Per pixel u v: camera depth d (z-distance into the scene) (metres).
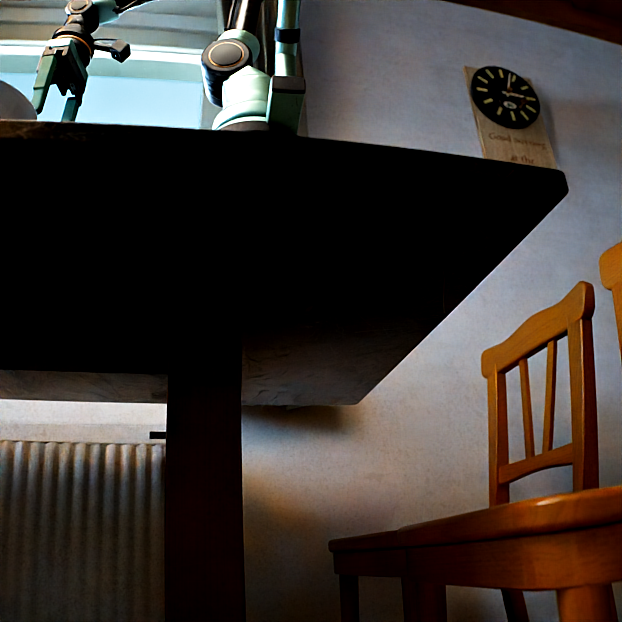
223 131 0.460
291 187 0.508
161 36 1.936
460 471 1.455
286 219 0.556
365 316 0.791
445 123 1.901
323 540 1.318
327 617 1.253
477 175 0.505
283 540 1.298
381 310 0.775
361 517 1.357
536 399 1.583
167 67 2.110
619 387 1.665
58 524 1.110
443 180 0.509
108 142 0.434
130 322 0.747
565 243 1.824
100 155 0.445
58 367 0.898
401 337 0.875
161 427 1.230
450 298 0.751
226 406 0.733
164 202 0.515
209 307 0.719
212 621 0.633
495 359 1.385
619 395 1.654
